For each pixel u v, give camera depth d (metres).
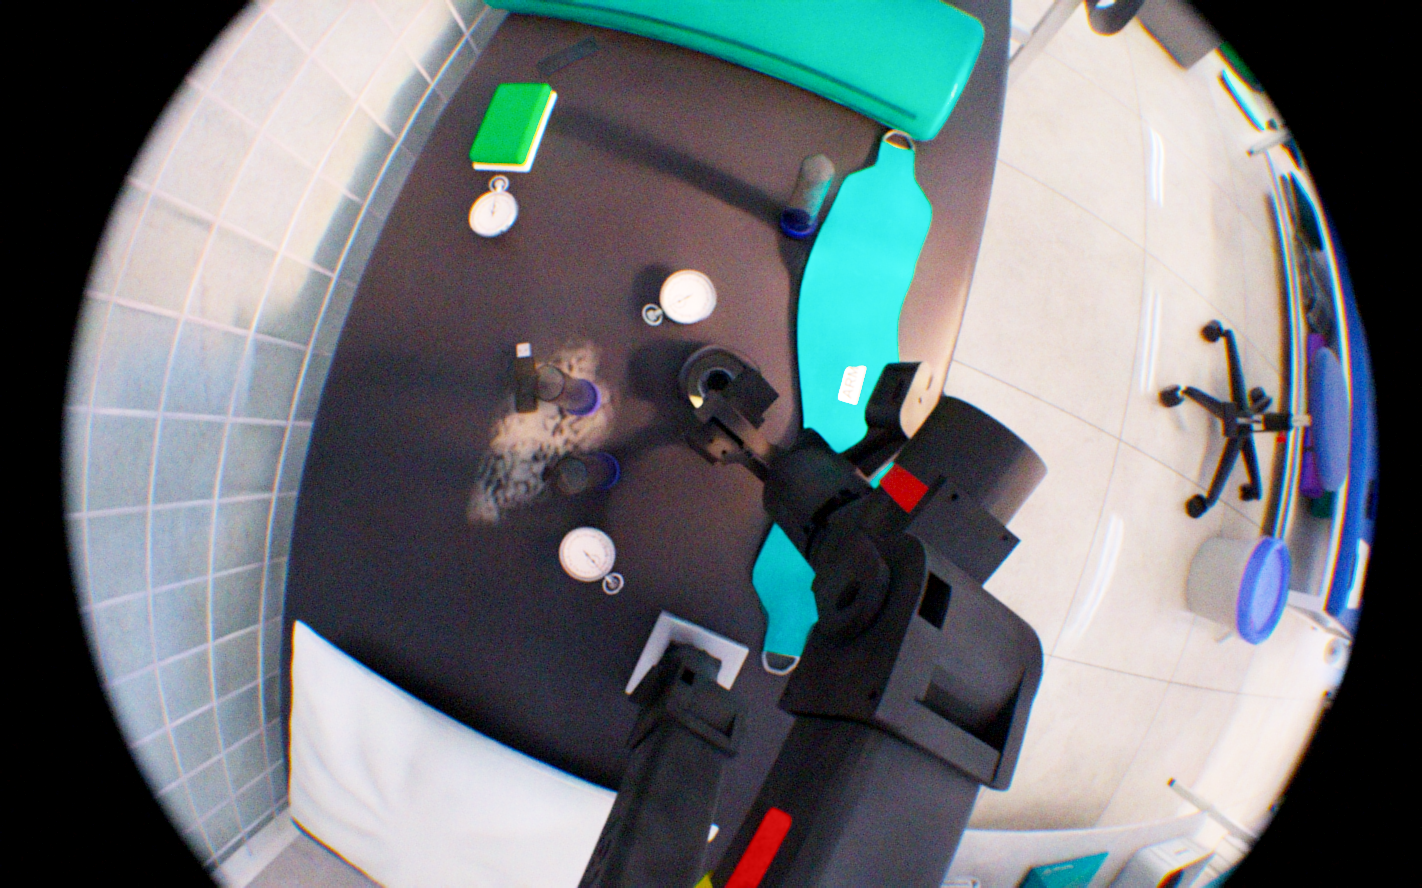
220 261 0.334
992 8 0.442
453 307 0.437
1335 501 0.924
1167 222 1.017
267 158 0.335
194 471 0.377
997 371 1.011
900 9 0.342
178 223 0.252
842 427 0.437
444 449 0.438
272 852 0.429
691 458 0.443
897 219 0.437
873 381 0.440
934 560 0.138
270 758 0.549
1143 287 1.017
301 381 0.471
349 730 0.363
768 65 0.418
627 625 0.443
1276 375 1.033
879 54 0.366
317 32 0.289
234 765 0.447
